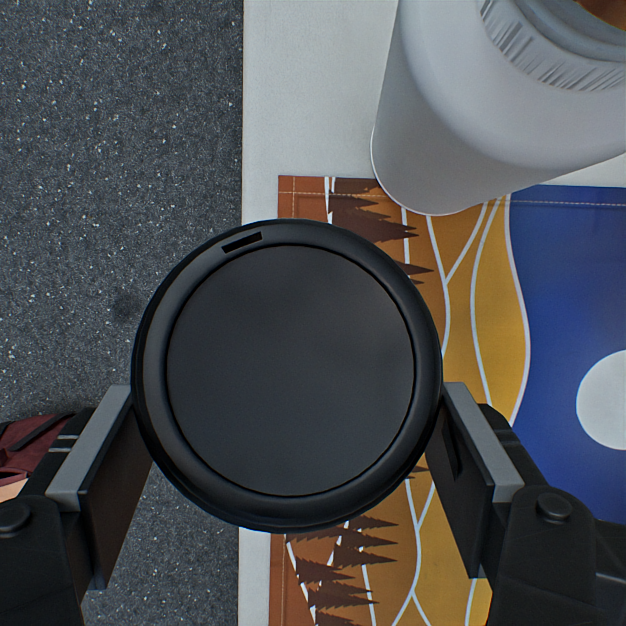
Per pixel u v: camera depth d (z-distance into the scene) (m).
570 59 0.091
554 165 0.118
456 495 0.104
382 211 0.296
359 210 0.297
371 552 0.338
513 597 0.061
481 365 0.310
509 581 0.064
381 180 0.277
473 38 0.106
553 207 0.290
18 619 0.057
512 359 0.308
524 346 0.306
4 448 1.054
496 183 0.149
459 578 0.338
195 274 0.097
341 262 0.103
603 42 0.084
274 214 0.303
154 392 0.095
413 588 0.342
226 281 0.100
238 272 0.100
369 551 0.338
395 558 0.338
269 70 0.288
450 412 0.108
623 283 0.296
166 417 0.095
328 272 0.102
